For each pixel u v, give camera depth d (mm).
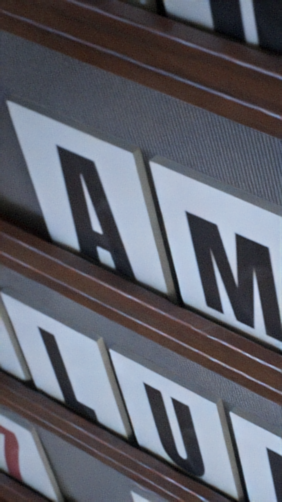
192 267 383
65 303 477
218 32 292
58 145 384
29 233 427
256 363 382
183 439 486
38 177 404
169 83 305
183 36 291
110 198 386
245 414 447
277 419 437
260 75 282
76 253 422
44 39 325
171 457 503
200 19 293
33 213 438
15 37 363
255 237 353
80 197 396
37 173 403
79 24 311
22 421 608
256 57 283
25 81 377
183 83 302
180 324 395
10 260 440
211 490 494
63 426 531
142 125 355
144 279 406
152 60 303
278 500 471
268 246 352
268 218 343
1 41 369
